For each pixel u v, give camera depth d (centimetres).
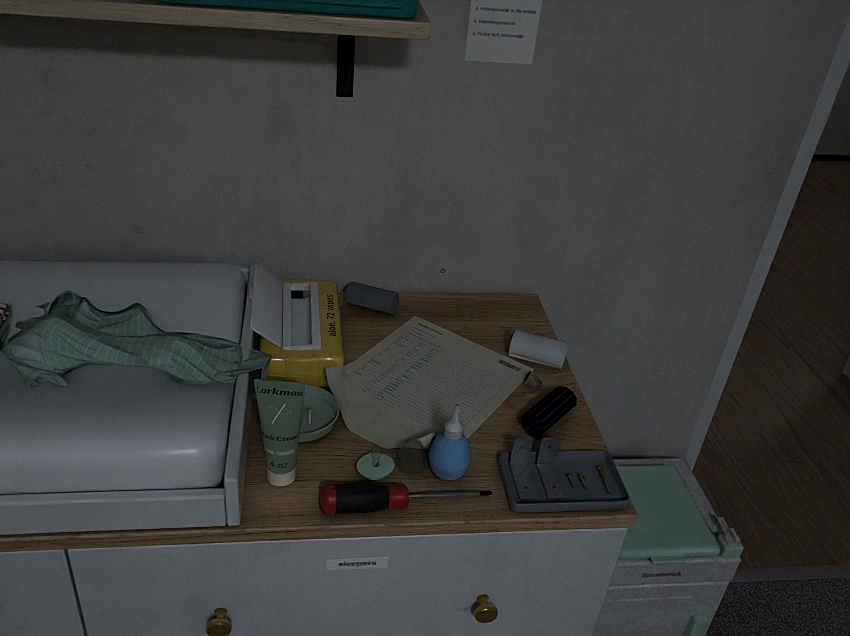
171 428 83.8
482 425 103.9
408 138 117.7
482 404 107.4
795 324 302.7
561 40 112.3
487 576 96.0
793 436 245.9
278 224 123.0
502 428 103.7
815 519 216.8
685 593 137.8
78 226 119.2
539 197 125.9
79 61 106.0
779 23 114.8
